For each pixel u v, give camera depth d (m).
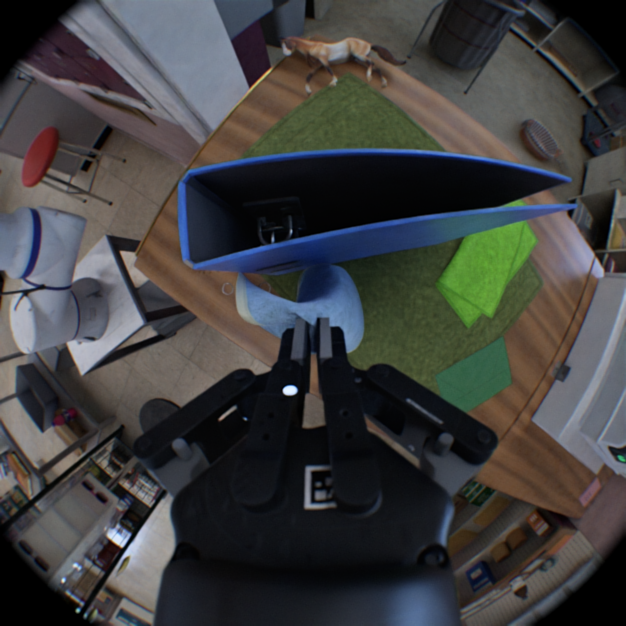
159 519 1.592
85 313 0.596
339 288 0.228
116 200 1.361
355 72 0.428
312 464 0.076
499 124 1.262
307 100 0.434
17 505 0.858
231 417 0.116
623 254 0.716
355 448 0.074
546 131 1.133
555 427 0.399
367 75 0.396
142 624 1.536
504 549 0.773
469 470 0.072
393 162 0.157
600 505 0.502
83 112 0.961
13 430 1.616
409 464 0.073
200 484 0.069
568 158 1.253
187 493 0.065
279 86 0.435
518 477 0.507
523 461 0.502
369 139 0.440
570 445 0.377
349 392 0.095
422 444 0.092
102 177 1.346
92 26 0.104
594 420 0.324
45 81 0.493
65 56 0.207
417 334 0.472
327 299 0.200
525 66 1.171
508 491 0.512
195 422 0.090
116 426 1.507
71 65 0.252
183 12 0.172
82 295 0.598
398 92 0.431
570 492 0.520
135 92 0.352
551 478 0.510
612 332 0.352
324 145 0.443
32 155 0.701
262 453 0.074
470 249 0.447
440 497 0.061
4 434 0.631
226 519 0.059
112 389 1.478
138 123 0.738
